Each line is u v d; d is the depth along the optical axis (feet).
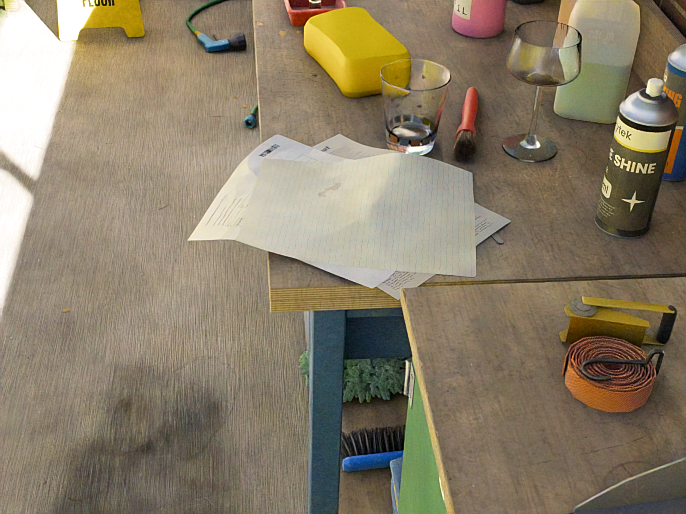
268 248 3.712
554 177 4.201
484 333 3.188
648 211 3.799
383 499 5.693
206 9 12.474
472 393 2.968
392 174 4.037
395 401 6.322
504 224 3.896
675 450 2.809
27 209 8.850
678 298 3.358
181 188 9.189
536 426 2.868
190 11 12.411
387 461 5.823
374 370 6.382
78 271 8.156
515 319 3.247
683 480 2.619
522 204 4.029
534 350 3.129
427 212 3.908
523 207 4.012
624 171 3.697
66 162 9.498
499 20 5.277
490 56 5.125
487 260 3.720
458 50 5.173
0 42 11.551
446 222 3.885
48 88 10.683
